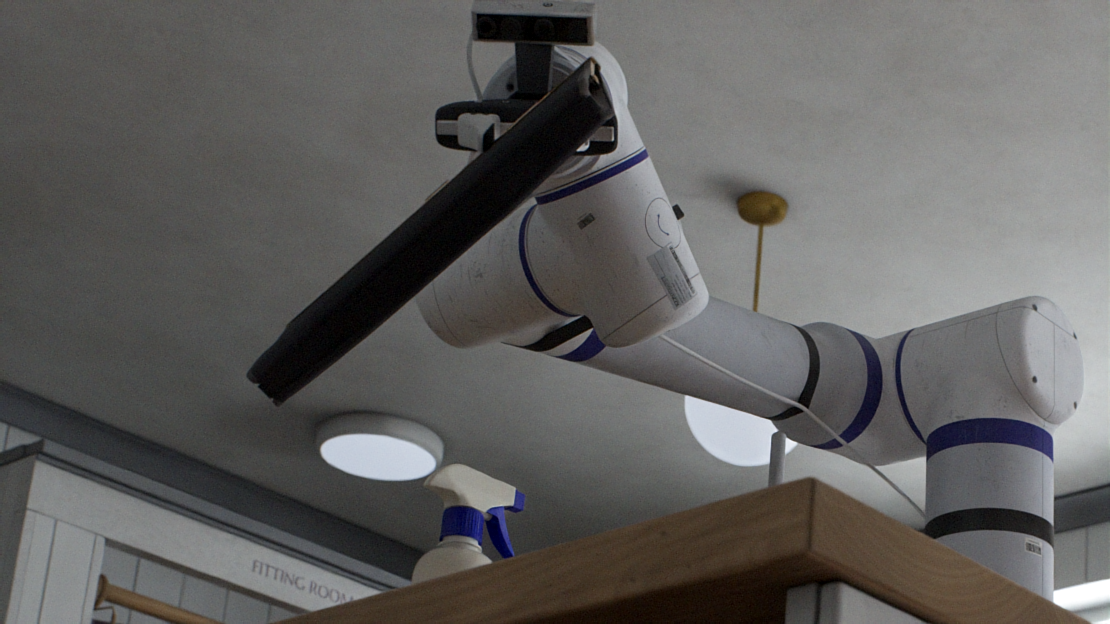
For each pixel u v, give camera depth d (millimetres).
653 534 1080
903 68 4038
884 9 3870
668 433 5623
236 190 4571
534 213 1853
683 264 1836
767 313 4975
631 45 4010
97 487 4238
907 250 4673
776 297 4901
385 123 4299
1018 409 2234
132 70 4166
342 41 4042
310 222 4683
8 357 5385
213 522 4428
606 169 1790
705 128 4261
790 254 4714
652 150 4346
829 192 4465
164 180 4546
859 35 3947
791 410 2225
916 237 4620
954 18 3885
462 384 5406
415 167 4450
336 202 4598
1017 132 4222
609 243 1805
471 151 1717
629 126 1809
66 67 4167
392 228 4690
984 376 2240
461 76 4132
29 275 4973
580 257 1818
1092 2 3822
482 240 1882
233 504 6061
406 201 4580
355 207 4613
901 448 2340
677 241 1835
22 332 5250
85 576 4187
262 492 6094
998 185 4408
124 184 4569
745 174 4414
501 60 4076
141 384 5496
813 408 2247
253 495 6094
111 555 5746
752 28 3942
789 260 4739
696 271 1853
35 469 4140
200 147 4417
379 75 4142
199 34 4043
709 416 4283
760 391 2128
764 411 2217
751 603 1079
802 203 4511
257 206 4629
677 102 4180
